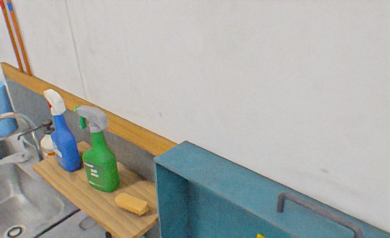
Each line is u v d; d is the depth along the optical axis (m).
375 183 0.594
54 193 1.455
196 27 0.726
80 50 1.080
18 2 1.239
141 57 0.889
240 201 0.676
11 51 1.465
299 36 0.582
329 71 0.571
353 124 0.579
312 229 0.610
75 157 1.092
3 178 1.675
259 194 0.694
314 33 0.562
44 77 1.342
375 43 0.508
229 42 0.684
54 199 1.455
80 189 1.031
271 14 0.600
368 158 0.584
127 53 0.923
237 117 0.748
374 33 0.503
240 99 0.722
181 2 0.726
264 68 0.653
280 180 0.736
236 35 0.666
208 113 0.804
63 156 1.075
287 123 0.667
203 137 0.849
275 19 0.599
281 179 0.733
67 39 1.108
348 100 0.568
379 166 0.577
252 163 0.772
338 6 0.522
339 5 0.520
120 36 0.914
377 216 0.616
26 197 1.718
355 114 0.570
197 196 0.934
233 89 0.724
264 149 0.732
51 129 1.312
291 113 0.652
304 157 0.671
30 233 1.264
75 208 1.370
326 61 0.567
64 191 1.025
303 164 0.679
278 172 0.731
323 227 0.614
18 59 1.405
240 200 0.678
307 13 0.557
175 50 0.795
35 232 1.265
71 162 1.088
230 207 0.858
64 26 1.088
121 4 0.860
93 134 0.937
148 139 0.981
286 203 0.670
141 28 0.845
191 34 0.743
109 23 0.924
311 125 0.633
